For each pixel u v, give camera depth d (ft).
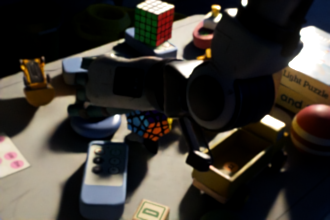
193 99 1.474
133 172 2.323
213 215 2.025
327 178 2.408
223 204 2.113
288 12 1.273
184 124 1.715
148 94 1.672
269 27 1.286
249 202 2.219
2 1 5.835
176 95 1.566
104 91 1.815
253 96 1.425
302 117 2.421
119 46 3.422
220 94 1.397
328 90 2.628
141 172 2.328
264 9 1.286
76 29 5.870
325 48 3.006
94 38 5.734
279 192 2.292
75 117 2.536
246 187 2.135
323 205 2.248
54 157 2.366
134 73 1.749
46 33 6.582
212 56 1.420
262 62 1.309
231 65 1.370
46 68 3.079
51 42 6.815
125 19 6.056
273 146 2.252
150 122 2.313
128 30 3.434
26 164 2.300
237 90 1.388
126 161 2.243
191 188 2.264
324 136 2.341
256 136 2.294
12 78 2.944
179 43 3.544
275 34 1.296
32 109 2.690
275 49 1.287
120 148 2.322
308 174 2.421
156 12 3.118
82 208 2.018
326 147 2.361
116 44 3.444
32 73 2.681
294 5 1.261
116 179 2.138
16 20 7.159
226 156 2.300
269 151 2.238
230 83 1.384
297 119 2.449
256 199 2.239
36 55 6.782
